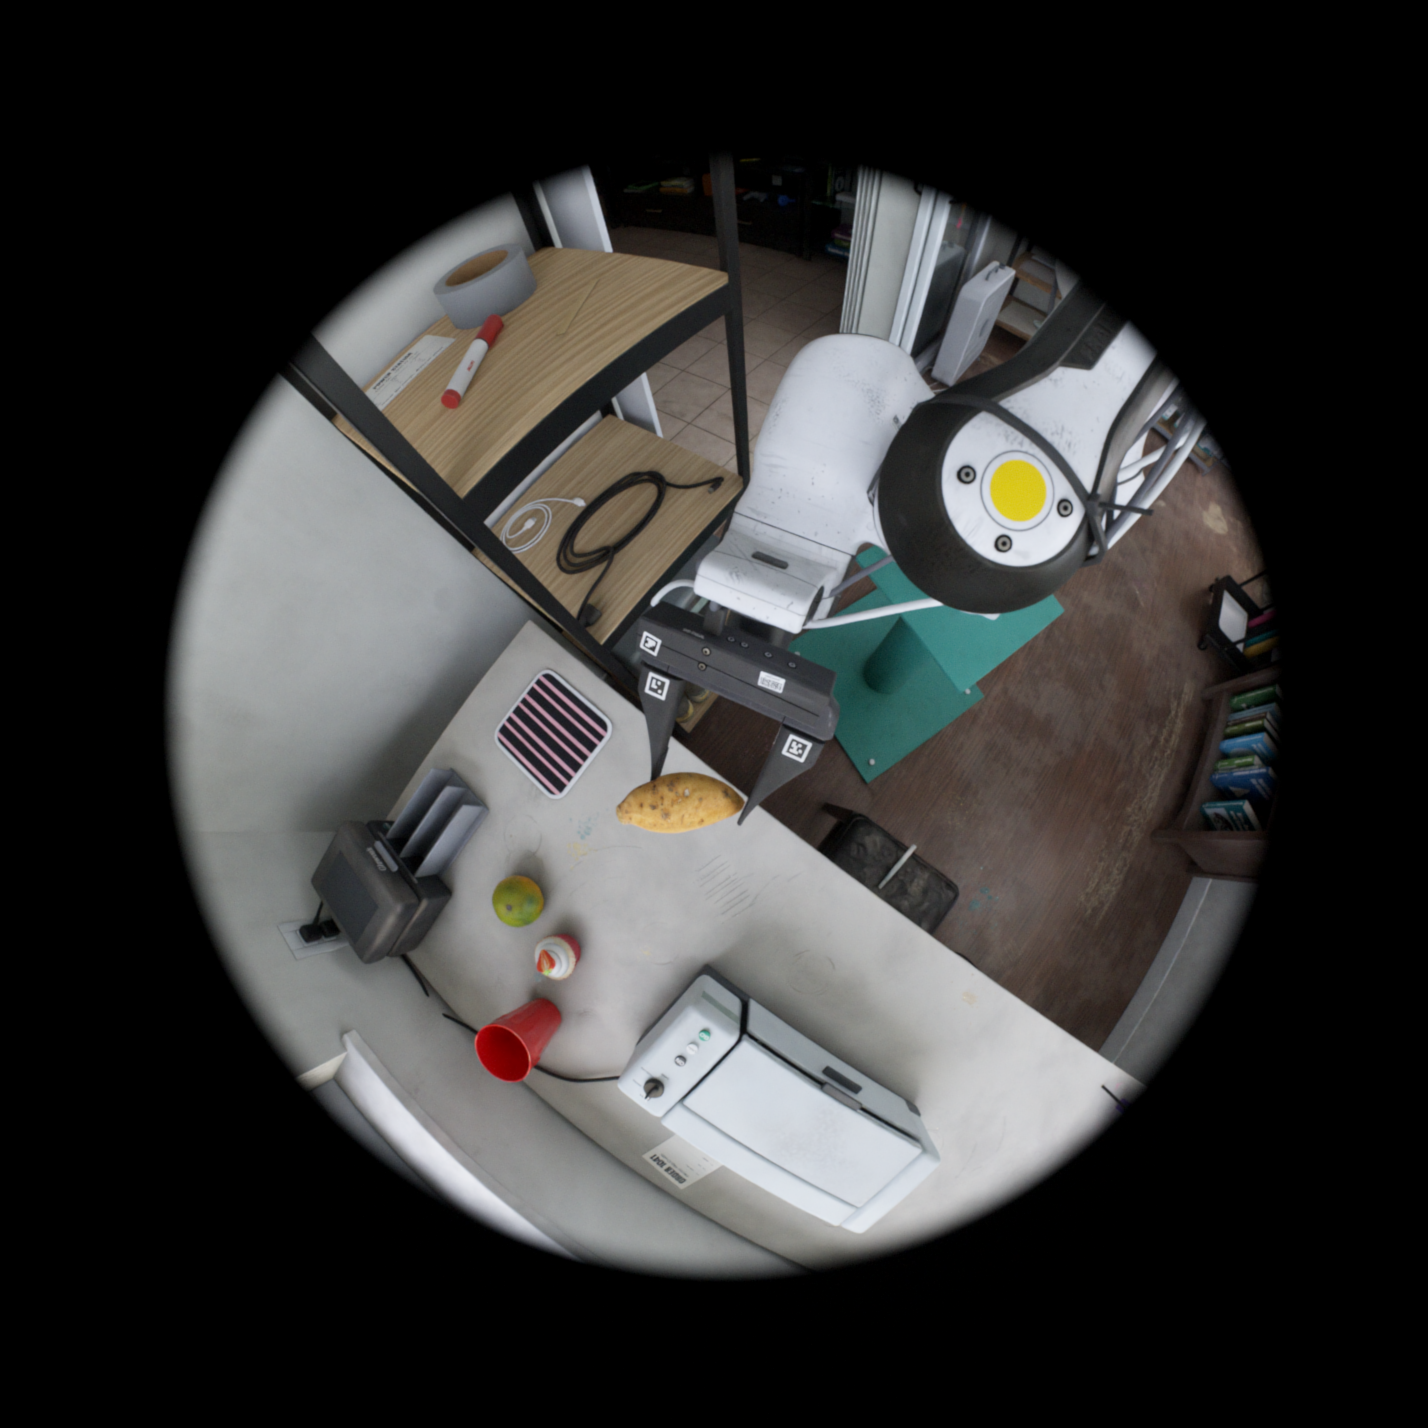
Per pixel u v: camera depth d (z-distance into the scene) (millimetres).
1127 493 378
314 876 504
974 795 1281
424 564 595
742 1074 409
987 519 134
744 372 425
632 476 638
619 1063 538
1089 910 1151
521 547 627
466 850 626
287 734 517
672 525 612
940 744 1325
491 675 686
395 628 616
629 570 602
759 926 570
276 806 549
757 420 1669
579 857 611
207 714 374
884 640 1151
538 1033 479
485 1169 364
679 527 610
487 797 642
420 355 330
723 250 287
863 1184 359
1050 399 116
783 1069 407
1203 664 1274
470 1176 333
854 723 1351
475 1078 496
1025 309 1611
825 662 1401
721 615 241
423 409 303
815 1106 392
